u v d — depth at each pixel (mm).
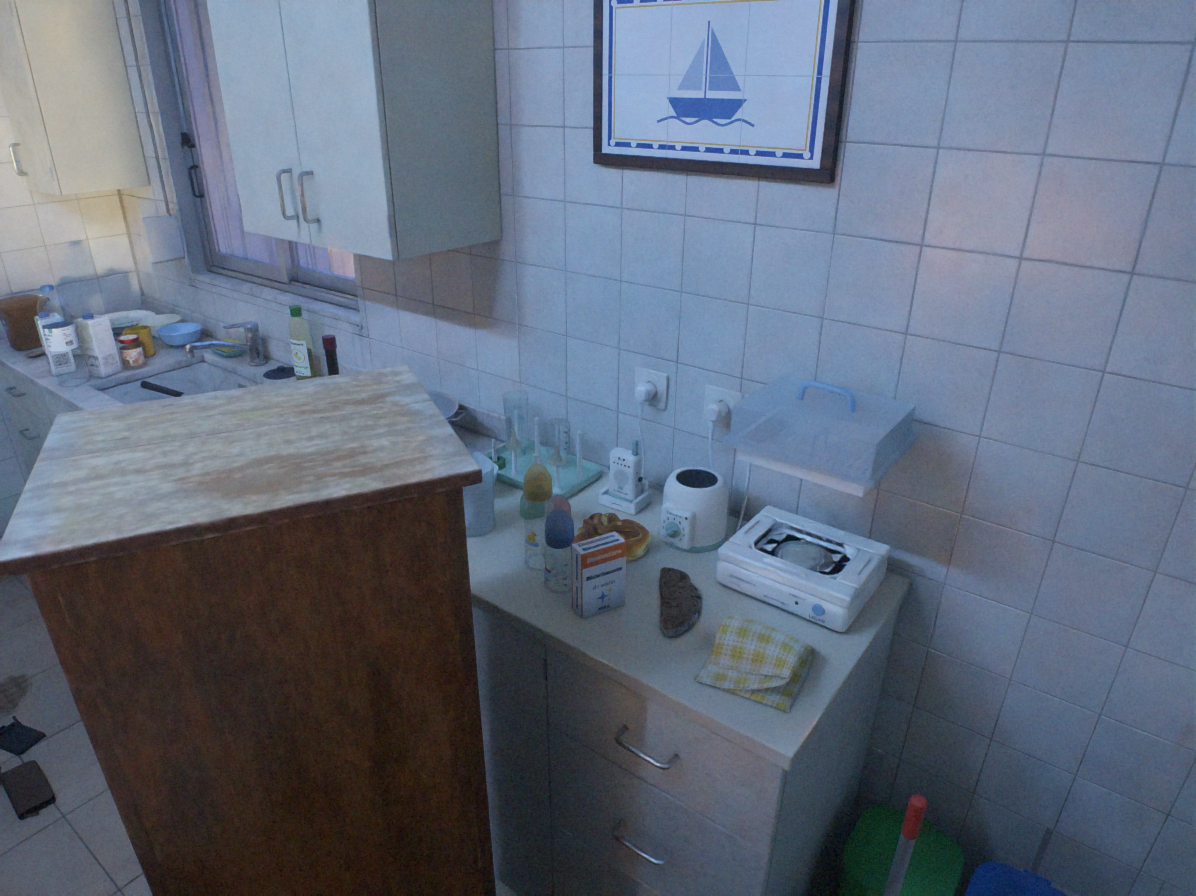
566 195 1645
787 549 1409
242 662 867
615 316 1675
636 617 1329
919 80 1162
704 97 1364
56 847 1888
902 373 1334
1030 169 1113
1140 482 1162
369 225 1573
